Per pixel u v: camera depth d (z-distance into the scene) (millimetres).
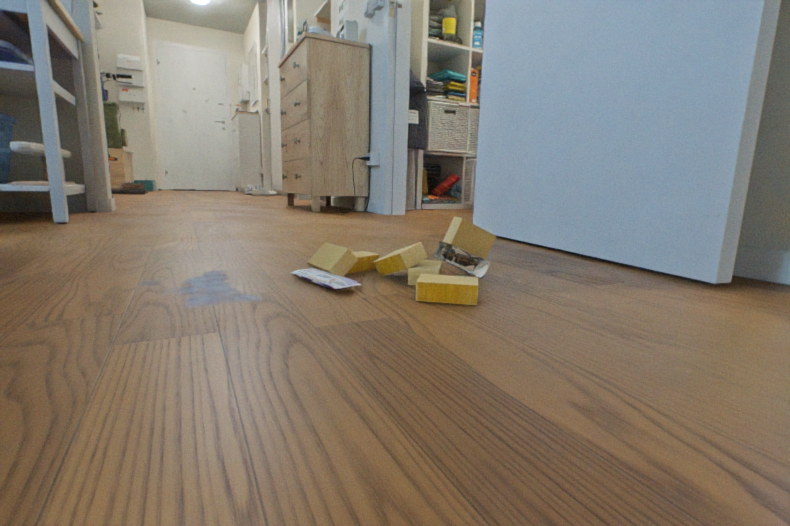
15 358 366
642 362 394
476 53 2884
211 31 6189
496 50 1298
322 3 3755
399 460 244
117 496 211
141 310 508
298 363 371
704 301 623
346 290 630
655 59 793
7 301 529
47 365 354
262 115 5458
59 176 1360
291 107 2485
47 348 389
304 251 976
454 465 241
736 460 253
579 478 233
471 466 241
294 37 3750
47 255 841
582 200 981
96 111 1873
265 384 331
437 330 466
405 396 318
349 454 248
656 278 780
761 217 792
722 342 453
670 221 776
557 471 238
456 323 492
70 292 578
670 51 765
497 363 383
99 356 374
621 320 520
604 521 203
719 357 411
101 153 1908
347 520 200
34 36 1274
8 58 1446
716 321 527
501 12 1265
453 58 2984
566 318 522
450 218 2110
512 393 328
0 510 200
